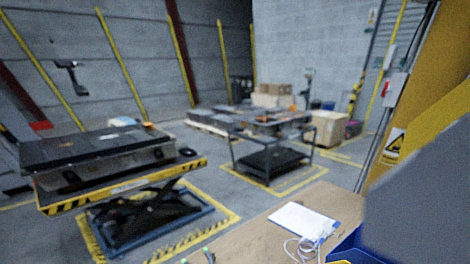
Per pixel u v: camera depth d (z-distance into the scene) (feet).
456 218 0.268
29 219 7.986
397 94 3.045
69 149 4.777
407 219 0.317
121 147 5.029
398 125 3.096
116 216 7.145
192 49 24.720
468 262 0.288
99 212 7.411
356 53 14.551
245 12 26.567
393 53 12.656
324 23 14.912
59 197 4.674
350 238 1.532
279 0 16.181
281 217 3.009
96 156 4.781
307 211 3.121
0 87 16.905
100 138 5.465
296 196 3.488
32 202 8.942
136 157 5.356
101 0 18.097
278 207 3.236
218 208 8.452
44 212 4.418
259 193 9.369
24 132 5.551
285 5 16.075
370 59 14.039
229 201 8.866
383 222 0.350
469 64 2.396
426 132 0.966
